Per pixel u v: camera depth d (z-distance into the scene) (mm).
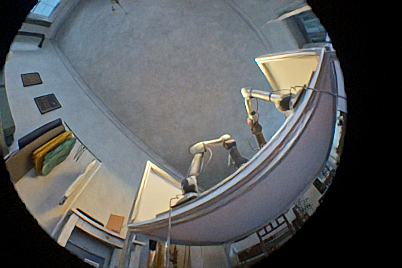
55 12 1268
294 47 1281
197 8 1975
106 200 1154
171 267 979
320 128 228
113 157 1916
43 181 581
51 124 791
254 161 293
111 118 2664
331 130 232
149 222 367
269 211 399
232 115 2647
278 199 353
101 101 2630
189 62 2362
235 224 401
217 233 439
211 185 3301
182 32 2178
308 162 282
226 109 2612
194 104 2602
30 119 815
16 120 540
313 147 256
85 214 531
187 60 2351
